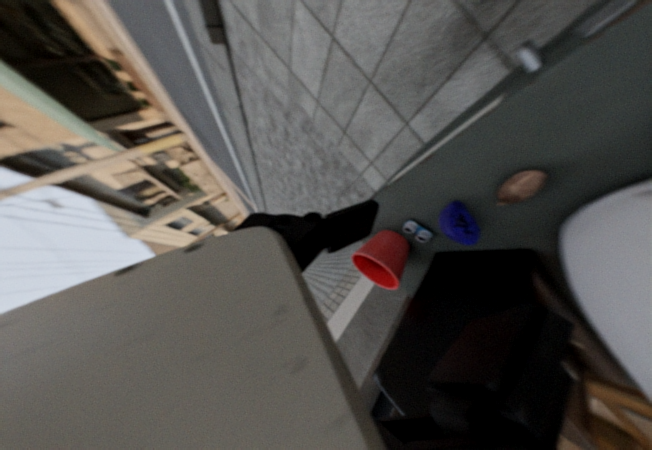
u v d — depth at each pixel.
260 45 1.001
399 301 0.490
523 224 0.155
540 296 0.171
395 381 0.151
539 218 0.144
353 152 1.036
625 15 0.076
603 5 0.198
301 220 0.077
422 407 0.124
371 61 0.658
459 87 0.536
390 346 0.182
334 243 0.088
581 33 0.160
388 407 0.340
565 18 0.359
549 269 0.164
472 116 0.267
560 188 0.124
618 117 0.092
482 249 0.200
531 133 0.117
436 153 0.168
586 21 0.188
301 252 0.087
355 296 0.709
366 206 0.084
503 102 0.117
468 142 0.144
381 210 0.286
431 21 0.489
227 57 1.276
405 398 0.136
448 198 0.189
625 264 0.079
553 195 0.129
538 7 0.371
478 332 0.052
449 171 0.170
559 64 0.094
